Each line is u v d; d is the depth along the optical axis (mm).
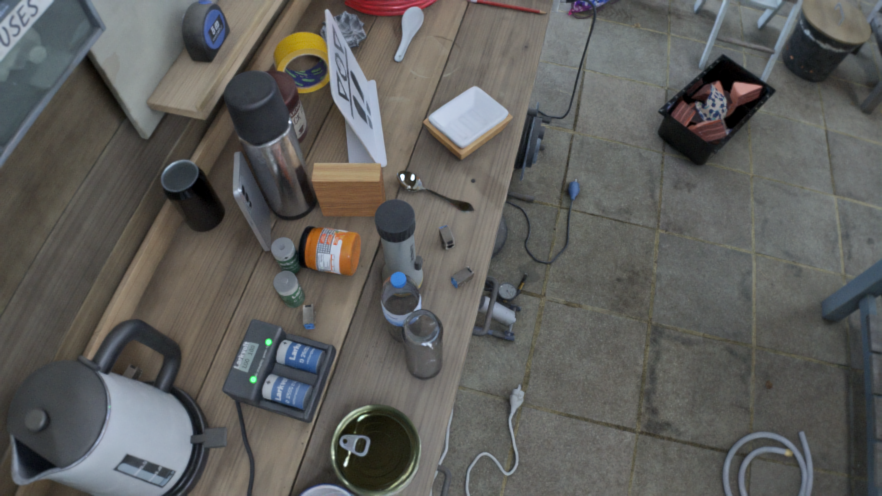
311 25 1120
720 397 1625
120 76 660
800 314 1756
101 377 552
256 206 809
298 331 802
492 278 946
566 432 1579
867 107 2178
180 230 882
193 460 693
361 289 837
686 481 1508
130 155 751
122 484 584
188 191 788
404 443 655
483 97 965
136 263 797
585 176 2017
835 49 2089
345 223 891
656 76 2274
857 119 2193
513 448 1559
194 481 686
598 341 1715
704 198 1978
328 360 753
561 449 1556
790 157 2079
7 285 583
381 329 805
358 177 814
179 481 673
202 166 912
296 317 813
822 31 2048
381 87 1034
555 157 2058
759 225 1925
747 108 2179
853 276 1823
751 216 1946
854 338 1713
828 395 1621
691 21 2457
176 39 749
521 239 1888
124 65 661
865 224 1932
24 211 587
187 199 793
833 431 1566
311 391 735
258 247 869
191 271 847
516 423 1593
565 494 1496
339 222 892
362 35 1087
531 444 1563
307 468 710
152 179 814
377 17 1132
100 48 613
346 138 975
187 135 875
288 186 812
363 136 876
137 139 758
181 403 719
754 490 1489
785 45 2402
